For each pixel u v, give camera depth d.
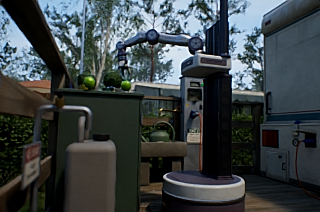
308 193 2.118
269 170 2.791
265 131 2.883
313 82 2.374
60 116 1.254
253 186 2.374
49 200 1.370
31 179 0.624
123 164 1.326
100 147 0.932
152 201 1.823
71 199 0.894
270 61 2.968
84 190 0.905
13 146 3.983
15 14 0.709
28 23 0.770
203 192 1.322
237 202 1.367
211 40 1.644
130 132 1.346
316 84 2.341
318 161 2.210
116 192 1.308
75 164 0.904
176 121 2.785
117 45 1.650
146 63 49.435
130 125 1.348
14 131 3.959
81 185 0.903
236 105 6.354
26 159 0.569
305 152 2.349
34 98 0.838
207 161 1.625
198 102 2.719
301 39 2.533
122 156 1.327
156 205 1.731
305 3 2.420
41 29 0.816
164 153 2.343
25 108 0.732
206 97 1.672
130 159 1.338
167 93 5.530
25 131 3.694
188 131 2.665
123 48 1.650
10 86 0.593
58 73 1.420
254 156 3.066
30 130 3.726
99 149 0.927
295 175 2.453
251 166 3.043
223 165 1.510
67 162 0.906
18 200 0.698
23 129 3.814
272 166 2.747
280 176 2.627
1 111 0.541
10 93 0.595
